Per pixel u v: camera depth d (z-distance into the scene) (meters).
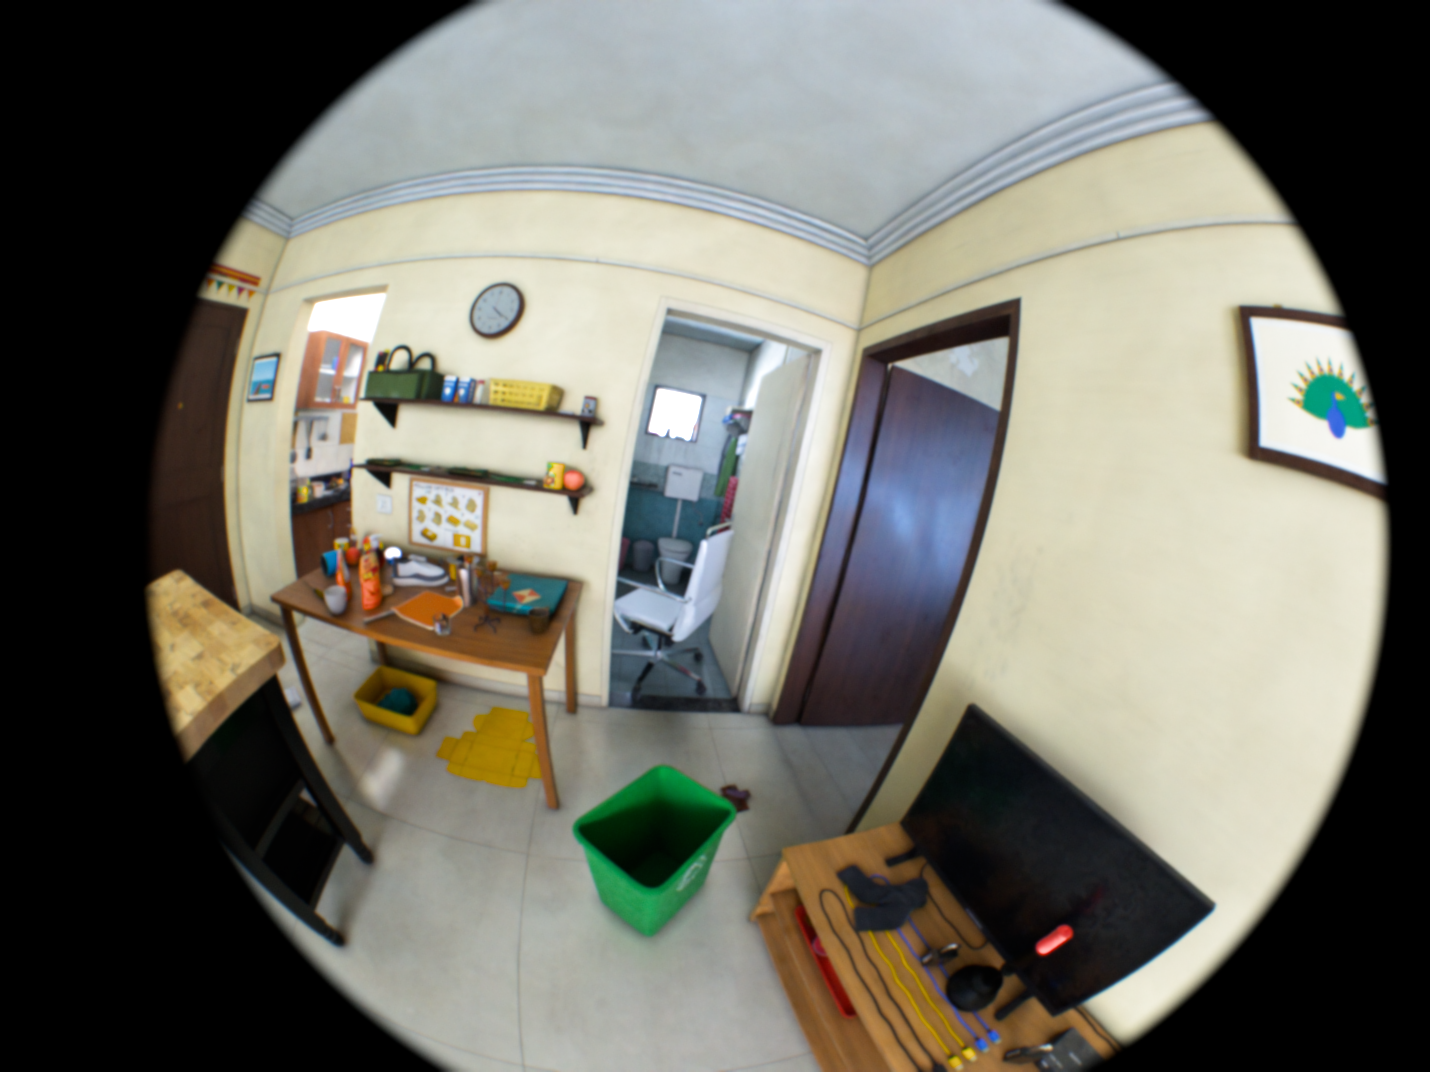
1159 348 0.417
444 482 1.315
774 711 2.068
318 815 0.343
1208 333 0.290
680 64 0.464
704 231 1.363
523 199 1.033
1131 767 0.403
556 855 0.898
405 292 0.971
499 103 0.437
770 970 0.647
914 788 0.961
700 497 4.343
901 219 1.203
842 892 0.612
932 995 0.308
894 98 0.538
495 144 0.675
